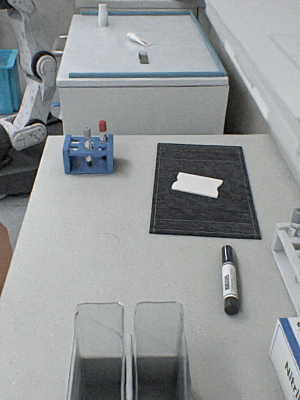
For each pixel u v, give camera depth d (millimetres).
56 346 594
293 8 231
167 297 664
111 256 734
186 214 820
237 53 217
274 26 203
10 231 2190
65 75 1199
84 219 812
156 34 1513
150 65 1270
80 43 1423
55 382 553
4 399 535
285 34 194
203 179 908
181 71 1234
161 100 1228
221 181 902
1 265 1671
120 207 843
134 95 1215
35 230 786
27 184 2364
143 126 1271
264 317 637
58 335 608
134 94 1213
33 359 578
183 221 803
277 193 886
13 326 620
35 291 671
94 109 1233
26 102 2387
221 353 588
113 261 725
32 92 2354
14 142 2324
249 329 620
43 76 2271
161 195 868
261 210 841
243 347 596
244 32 195
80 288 677
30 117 2374
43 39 2228
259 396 542
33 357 581
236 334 613
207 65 1275
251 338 608
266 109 191
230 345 599
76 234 778
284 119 152
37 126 2384
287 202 862
